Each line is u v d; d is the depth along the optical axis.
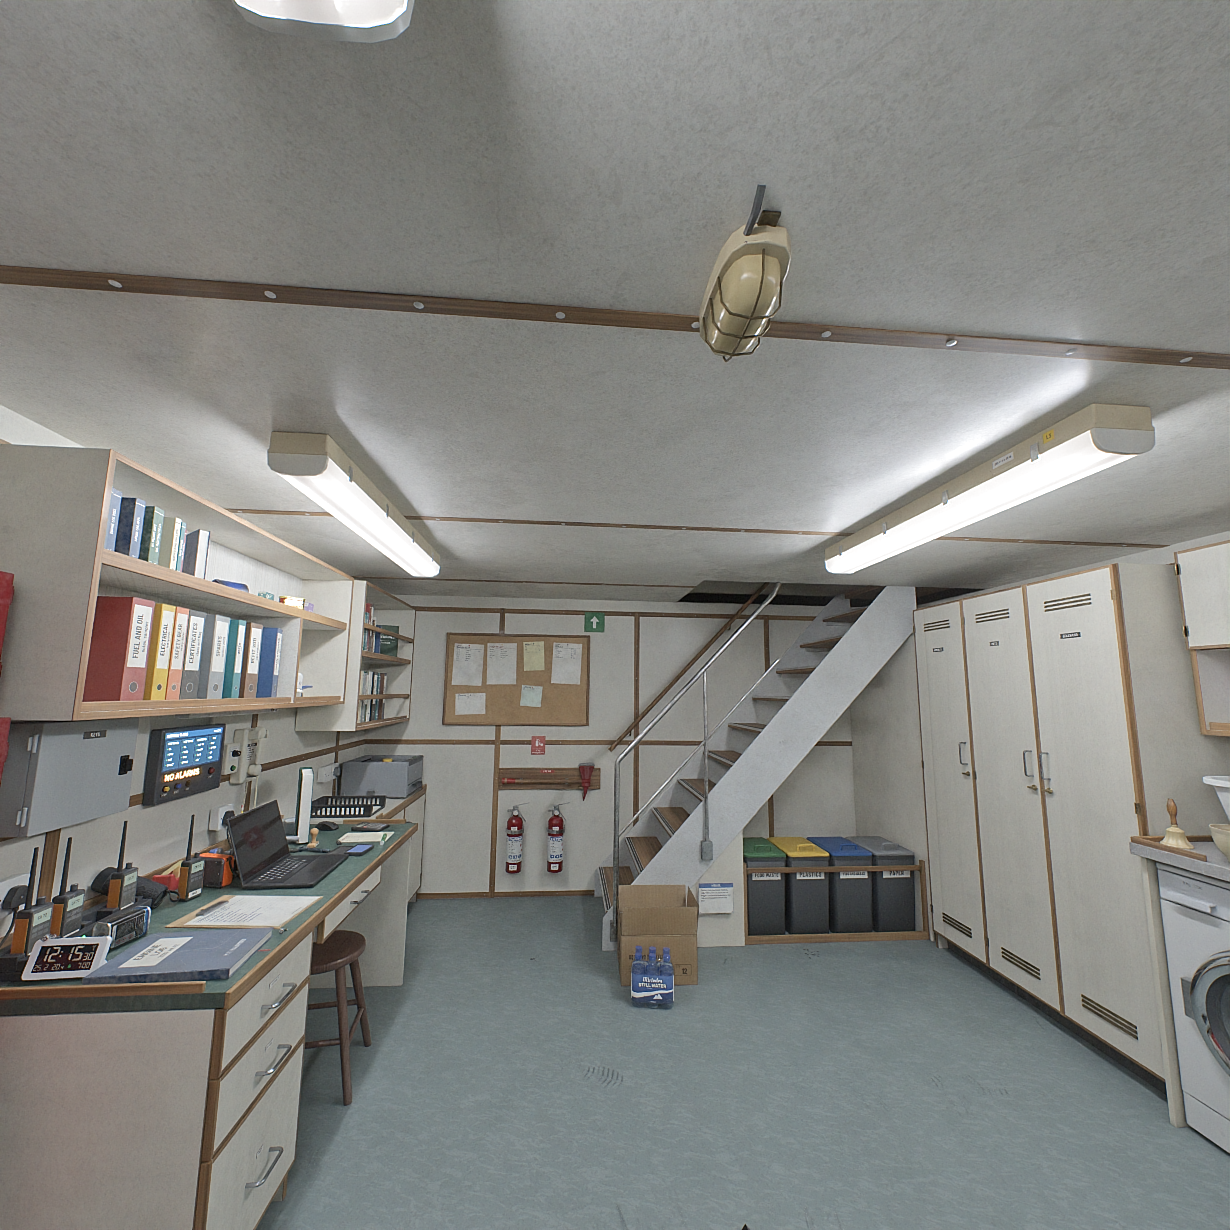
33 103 0.615
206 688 1.704
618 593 3.654
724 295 0.819
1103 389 1.160
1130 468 1.558
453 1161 1.588
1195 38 0.541
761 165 0.676
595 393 1.200
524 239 0.792
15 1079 1.106
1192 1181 1.553
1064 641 2.234
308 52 0.562
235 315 0.962
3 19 0.537
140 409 1.294
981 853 2.649
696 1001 2.425
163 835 1.836
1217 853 1.746
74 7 0.527
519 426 1.355
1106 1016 2.028
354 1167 1.564
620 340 1.017
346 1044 1.842
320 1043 1.830
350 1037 1.900
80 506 1.264
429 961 2.751
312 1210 1.434
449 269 0.850
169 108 0.618
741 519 2.060
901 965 2.770
